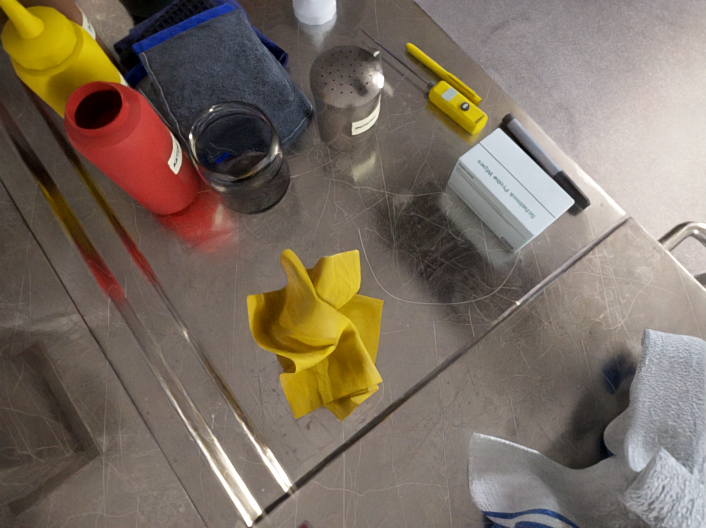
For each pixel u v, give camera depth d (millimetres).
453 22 1629
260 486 398
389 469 419
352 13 567
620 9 1648
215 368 444
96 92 387
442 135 519
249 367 445
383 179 503
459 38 1609
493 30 1619
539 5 1652
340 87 425
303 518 407
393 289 467
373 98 430
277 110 483
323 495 413
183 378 424
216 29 446
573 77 1564
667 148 1487
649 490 328
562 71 1571
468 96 525
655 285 469
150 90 459
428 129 521
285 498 415
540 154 497
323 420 431
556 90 1549
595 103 1535
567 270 474
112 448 377
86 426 379
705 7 1652
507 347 451
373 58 438
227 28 448
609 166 1468
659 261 477
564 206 430
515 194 433
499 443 407
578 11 1645
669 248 493
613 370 445
